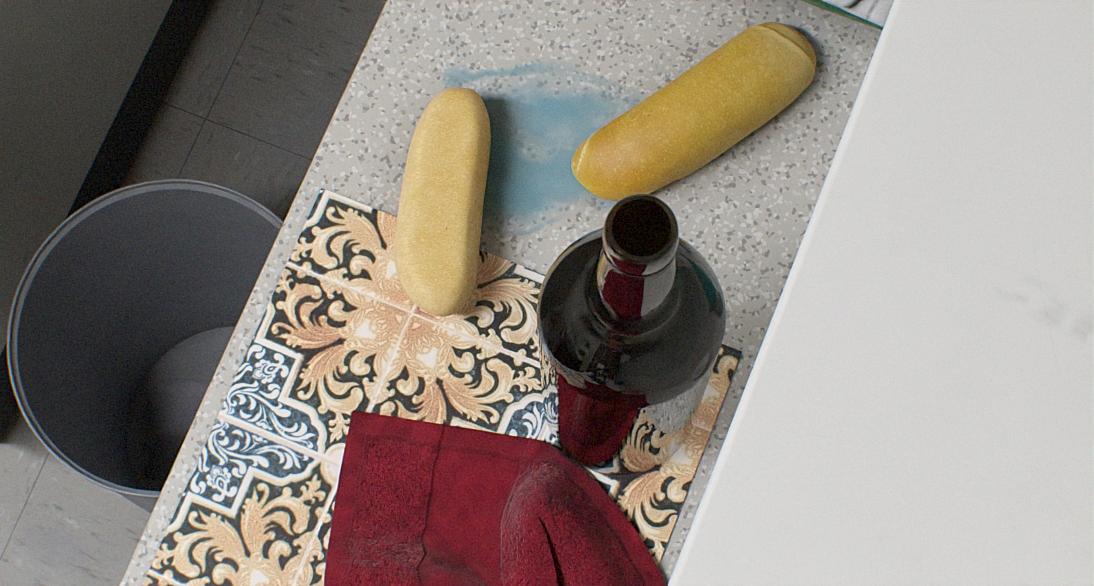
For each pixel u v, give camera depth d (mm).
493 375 1061
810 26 1118
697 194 1090
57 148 1786
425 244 1042
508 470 1043
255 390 1059
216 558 1034
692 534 416
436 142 1060
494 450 1046
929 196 436
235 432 1053
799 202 1089
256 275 1839
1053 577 413
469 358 1064
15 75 1635
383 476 1042
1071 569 413
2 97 1626
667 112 1066
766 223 1086
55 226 1853
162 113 2064
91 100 1823
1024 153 438
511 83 1108
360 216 1085
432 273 1037
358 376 1061
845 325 428
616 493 1044
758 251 1082
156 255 1792
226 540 1037
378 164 1095
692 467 1048
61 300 1720
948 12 447
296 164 2049
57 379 1743
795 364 425
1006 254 432
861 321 428
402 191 1060
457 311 1046
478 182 1059
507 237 1084
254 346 1065
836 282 430
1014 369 425
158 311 1901
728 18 1119
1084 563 414
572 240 1083
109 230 1706
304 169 2048
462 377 1061
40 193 1786
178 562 1034
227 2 2098
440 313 1041
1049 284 430
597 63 1111
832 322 428
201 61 2080
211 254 1811
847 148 438
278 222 1659
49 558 1938
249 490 1044
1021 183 436
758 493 418
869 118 440
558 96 1105
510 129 1100
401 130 1100
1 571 1934
